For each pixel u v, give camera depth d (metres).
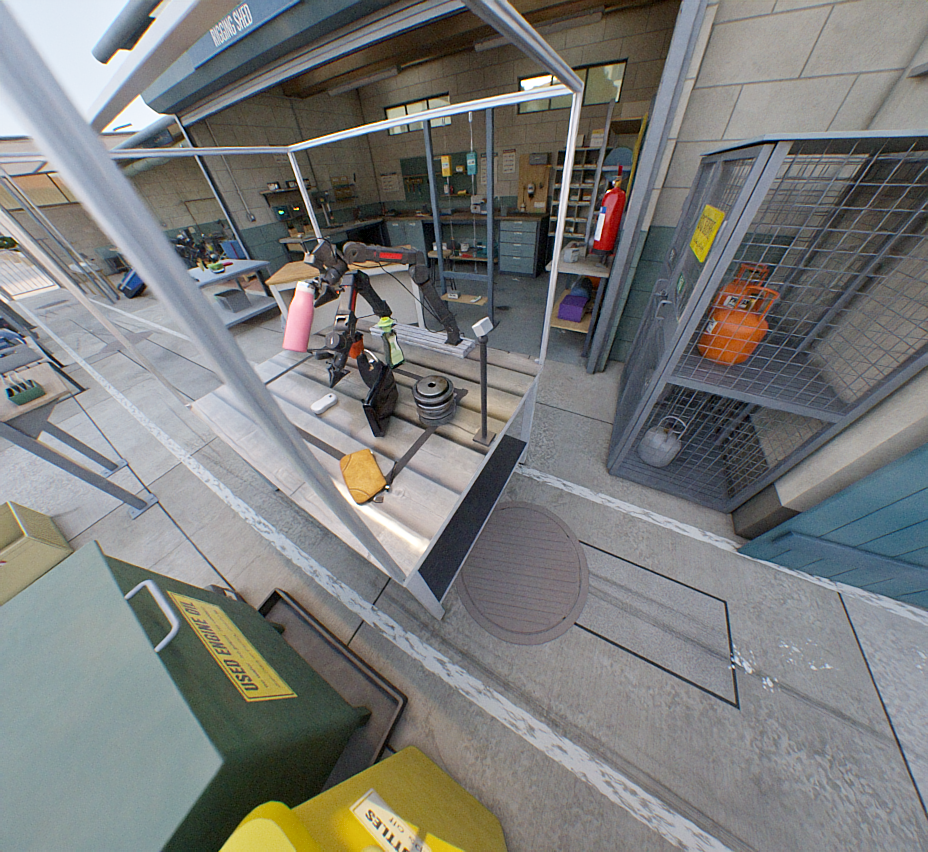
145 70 0.359
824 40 1.009
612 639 1.018
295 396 1.136
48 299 6.479
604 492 1.507
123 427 2.186
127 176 4.746
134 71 0.358
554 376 2.339
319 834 0.307
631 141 3.174
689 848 0.652
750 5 1.042
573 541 1.319
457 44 2.490
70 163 0.104
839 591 1.049
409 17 1.388
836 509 0.847
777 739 0.778
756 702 0.844
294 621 1.113
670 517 1.366
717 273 0.792
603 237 1.721
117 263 8.390
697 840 0.659
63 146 0.101
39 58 0.090
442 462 0.840
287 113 3.459
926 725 0.758
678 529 1.315
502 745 0.828
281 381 1.230
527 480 1.604
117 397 2.554
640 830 0.681
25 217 6.622
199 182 5.854
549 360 2.525
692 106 1.310
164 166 5.285
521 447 1.499
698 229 0.981
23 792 0.300
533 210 4.105
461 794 0.697
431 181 2.363
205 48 1.794
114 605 0.462
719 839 0.657
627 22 2.584
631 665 0.953
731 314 1.017
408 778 0.591
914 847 0.611
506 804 0.736
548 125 3.447
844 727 0.778
